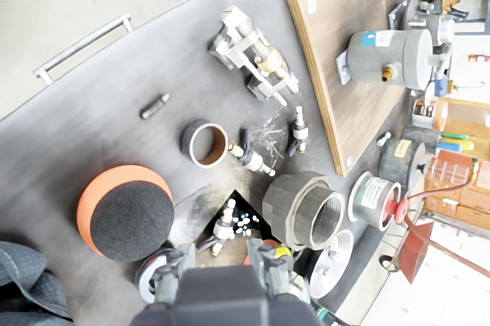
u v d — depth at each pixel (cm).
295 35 34.0
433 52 227.8
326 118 41.5
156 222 23.4
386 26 47.8
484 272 69.0
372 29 44.1
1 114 72.4
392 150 61.9
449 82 73.7
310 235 31.3
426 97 63.1
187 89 25.7
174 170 26.9
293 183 33.8
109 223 20.4
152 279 27.9
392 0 47.9
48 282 18.8
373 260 380.8
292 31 33.4
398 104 65.4
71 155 19.9
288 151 37.4
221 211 32.5
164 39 22.9
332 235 35.8
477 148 79.0
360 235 67.4
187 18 23.8
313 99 39.7
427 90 63.3
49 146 18.5
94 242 19.8
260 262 18.1
